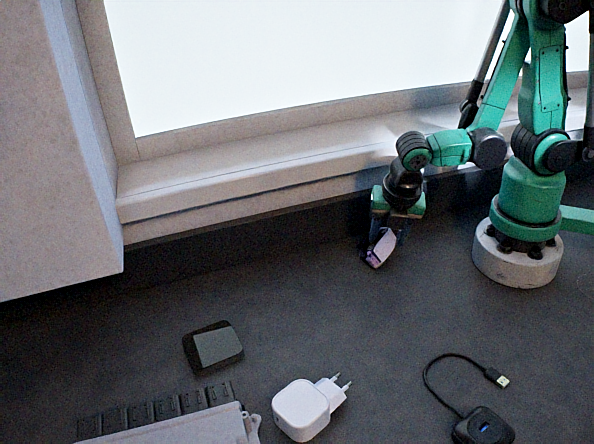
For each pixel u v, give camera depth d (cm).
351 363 56.6
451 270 69.6
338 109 80.1
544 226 60.0
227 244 71.8
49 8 41.4
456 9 77.6
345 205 74.7
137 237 68.5
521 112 56.1
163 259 69.6
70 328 65.1
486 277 67.5
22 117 43.0
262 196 71.4
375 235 70.2
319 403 48.6
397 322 61.7
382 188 62.7
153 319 65.7
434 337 58.8
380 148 70.7
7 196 46.9
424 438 47.0
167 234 69.8
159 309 67.4
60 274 54.4
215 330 61.3
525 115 55.3
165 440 44.7
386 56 79.1
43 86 42.1
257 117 76.4
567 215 63.9
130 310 67.6
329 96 80.3
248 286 70.3
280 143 74.9
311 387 50.4
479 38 82.3
